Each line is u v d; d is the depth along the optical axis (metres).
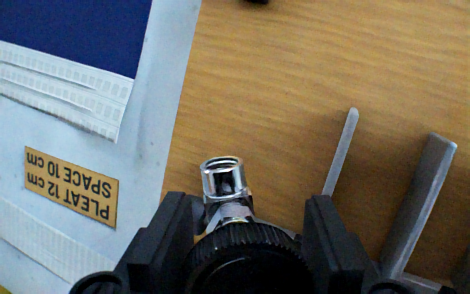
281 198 0.277
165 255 0.072
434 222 0.241
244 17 0.259
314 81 0.252
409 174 0.241
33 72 0.364
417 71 0.227
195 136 0.291
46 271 0.423
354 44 0.238
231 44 0.267
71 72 0.345
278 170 0.273
